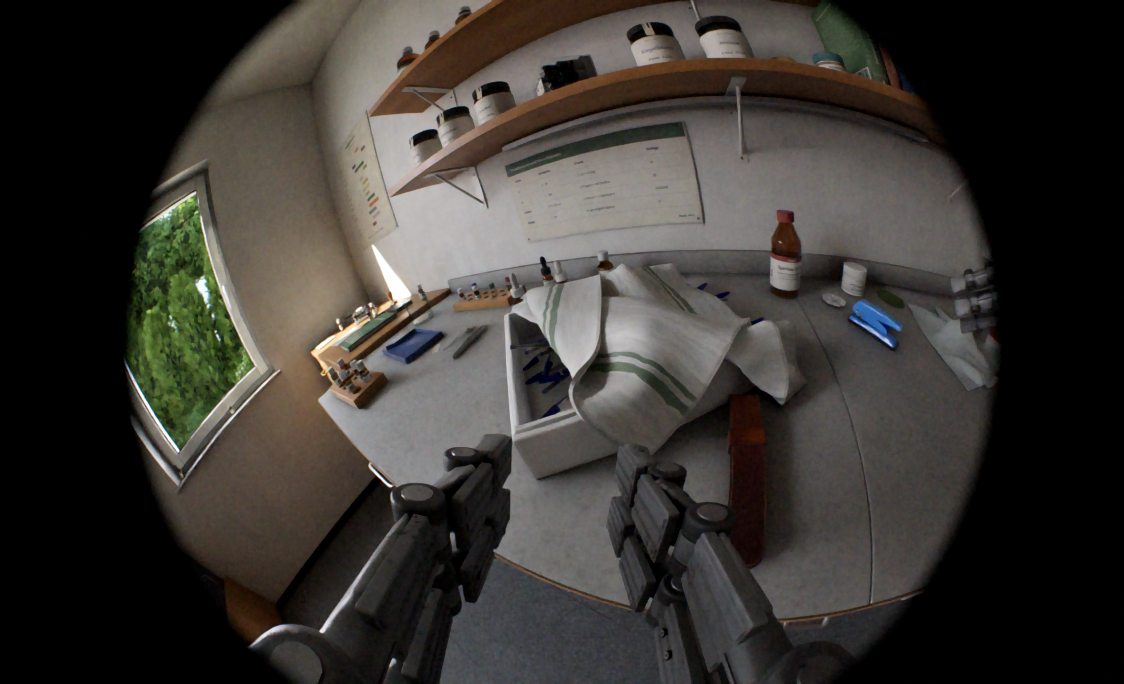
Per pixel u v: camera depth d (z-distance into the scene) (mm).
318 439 1017
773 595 82
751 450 174
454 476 72
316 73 471
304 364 979
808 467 150
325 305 1085
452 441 304
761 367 205
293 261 870
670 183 471
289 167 681
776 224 409
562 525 190
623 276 370
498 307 658
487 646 512
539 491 224
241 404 645
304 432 943
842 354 225
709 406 242
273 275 773
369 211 910
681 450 221
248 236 585
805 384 221
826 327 276
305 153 736
